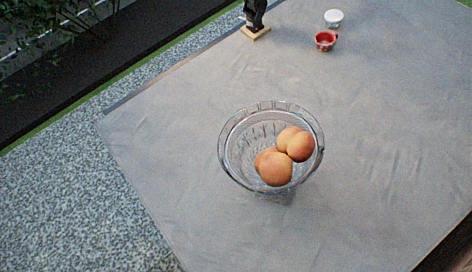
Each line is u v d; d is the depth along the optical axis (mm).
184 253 895
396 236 840
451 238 1306
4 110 2289
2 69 2466
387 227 854
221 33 2438
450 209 853
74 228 1809
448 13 1205
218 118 1107
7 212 1921
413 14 1226
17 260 1759
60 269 1701
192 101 1160
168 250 1675
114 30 2483
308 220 893
